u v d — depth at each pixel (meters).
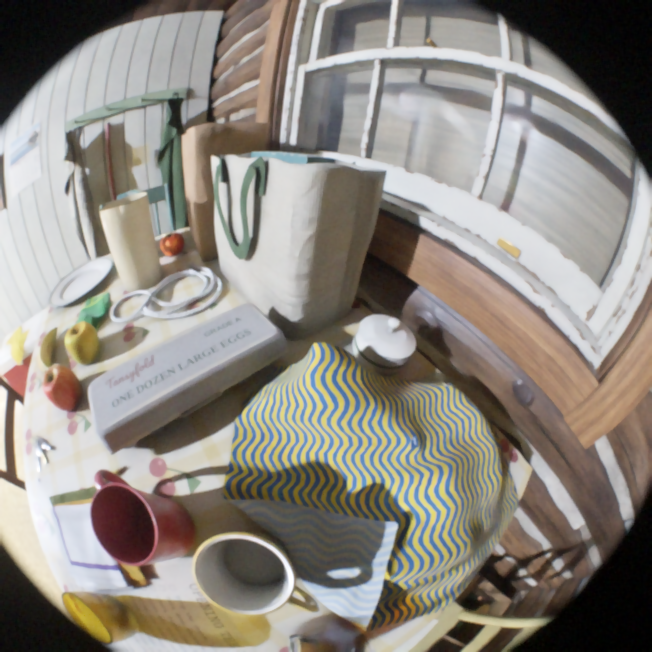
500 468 0.204
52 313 0.372
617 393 0.105
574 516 0.155
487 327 0.311
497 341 0.302
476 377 0.402
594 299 0.162
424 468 0.219
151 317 0.408
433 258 0.353
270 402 0.278
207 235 0.521
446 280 0.348
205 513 0.199
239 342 0.299
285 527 0.182
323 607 0.129
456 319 0.407
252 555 0.169
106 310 0.391
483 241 0.315
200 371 0.260
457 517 0.165
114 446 0.191
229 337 0.303
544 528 0.227
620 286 0.105
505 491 0.217
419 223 0.347
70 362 0.295
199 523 0.189
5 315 0.580
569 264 0.191
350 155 0.465
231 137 0.379
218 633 0.078
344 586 0.137
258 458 0.258
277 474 0.245
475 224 0.315
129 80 0.391
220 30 0.386
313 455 0.266
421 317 0.464
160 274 0.495
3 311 0.554
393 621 0.103
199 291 0.479
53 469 0.154
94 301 0.411
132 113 0.597
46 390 0.188
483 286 0.295
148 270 0.446
